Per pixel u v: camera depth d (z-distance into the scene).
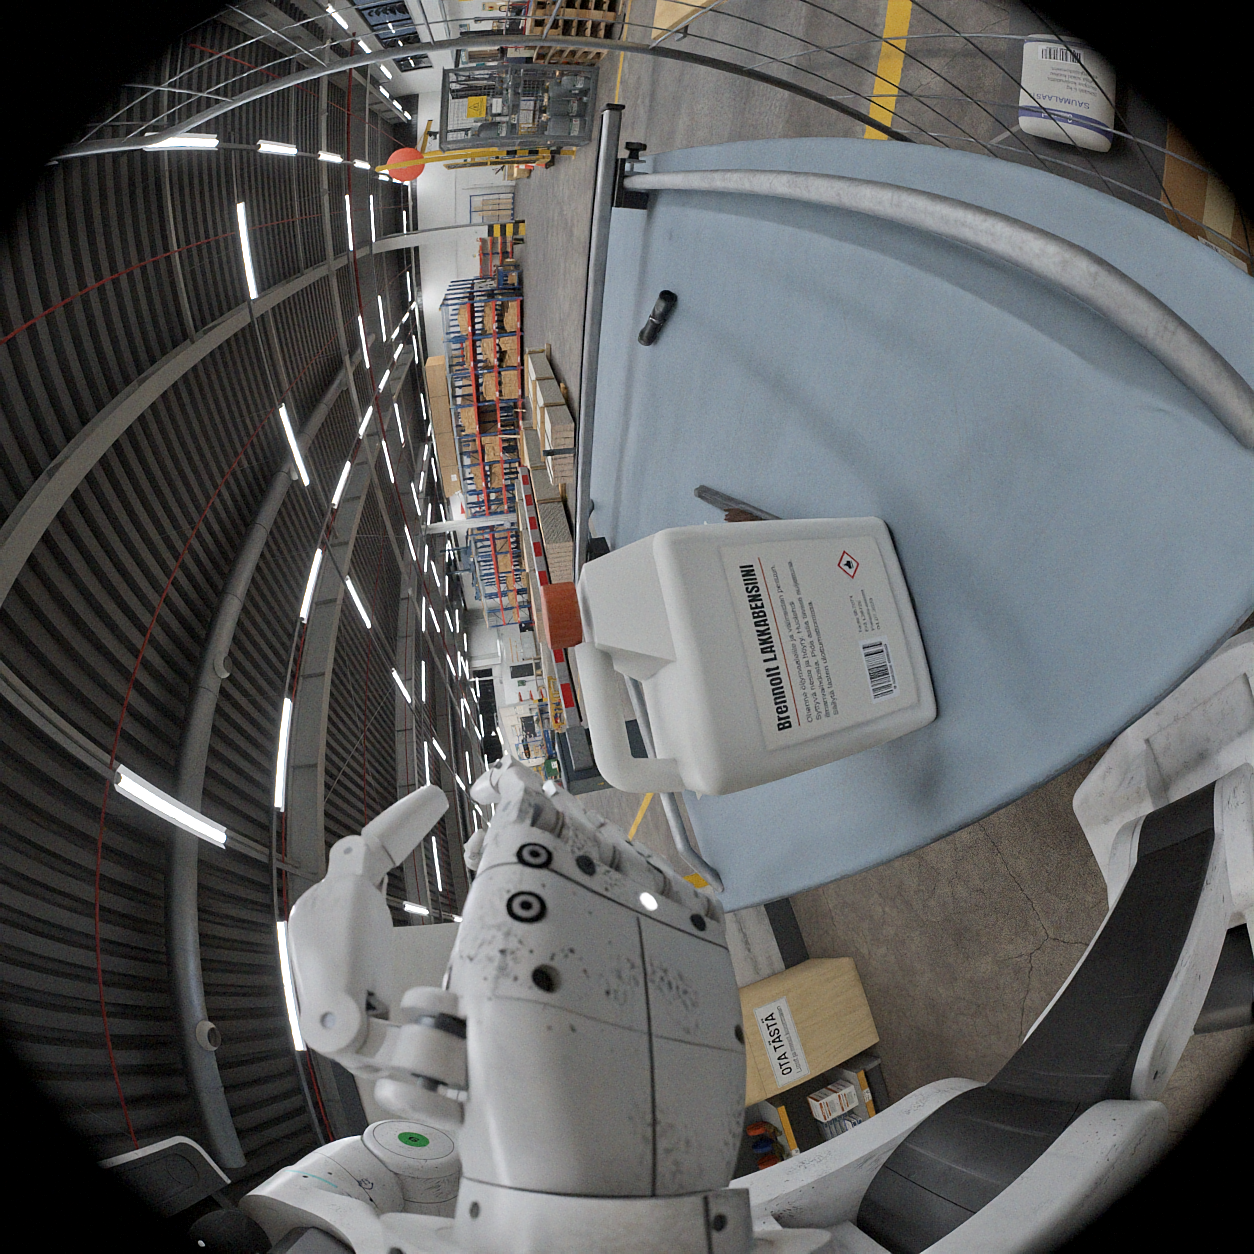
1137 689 0.129
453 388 16.255
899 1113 0.156
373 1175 0.138
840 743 0.251
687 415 0.614
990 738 0.233
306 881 5.389
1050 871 0.758
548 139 3.074
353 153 6.500
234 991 2.996
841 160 0.204
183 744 3.358
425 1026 0.059
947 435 0.231
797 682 0.252
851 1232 0.078
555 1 1.358
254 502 6.148
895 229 0.199
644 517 0.891
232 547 5.431
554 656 3.266
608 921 0.090
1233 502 0.063
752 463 0.478
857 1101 1.217
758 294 0.380
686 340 0.563
